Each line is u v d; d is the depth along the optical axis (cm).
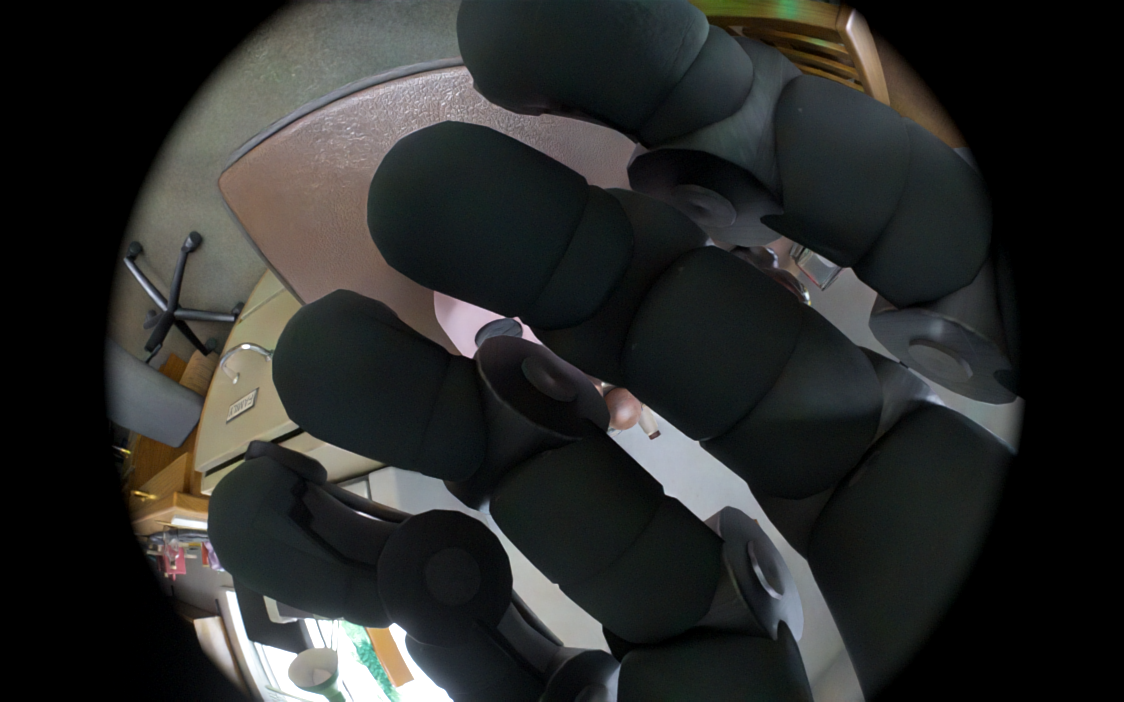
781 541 54.1
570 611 47.4
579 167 8.9
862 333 59.1
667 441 76.0
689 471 70.4
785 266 29.3
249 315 22.9
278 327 20.2
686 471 70.5
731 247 18.8
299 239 5.4
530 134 6.8
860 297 55.9
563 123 6.8
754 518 60.2
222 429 11.4
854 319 61.6
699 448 74.6
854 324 62.2
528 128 6.6
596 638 42.4
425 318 12.5
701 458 72.7
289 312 21.7
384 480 23.0
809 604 36.8
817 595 37.9
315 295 7.6
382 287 9.6
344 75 15.1
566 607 48.0
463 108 5.1
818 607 34.5
